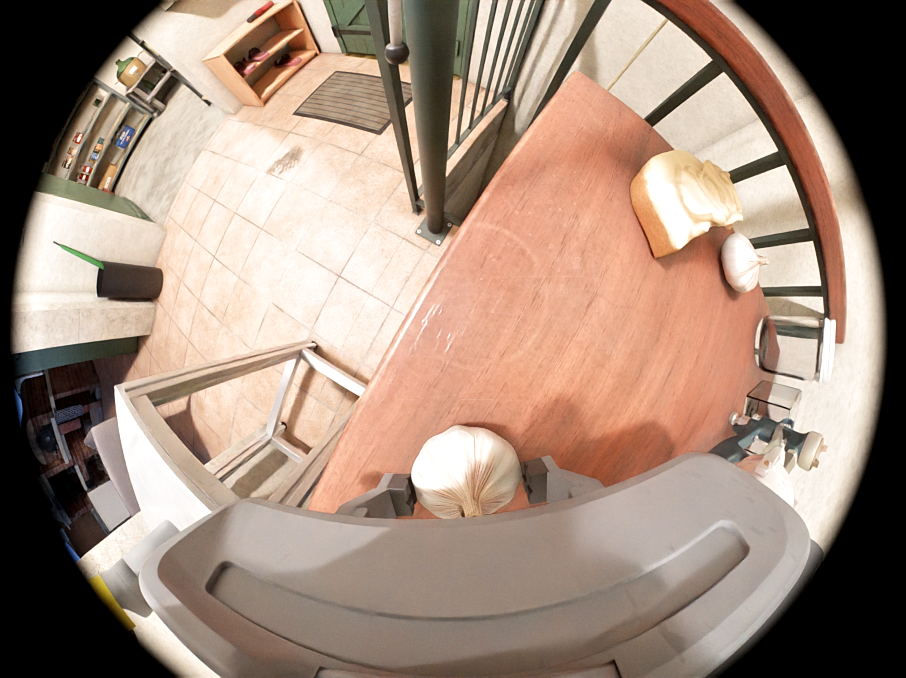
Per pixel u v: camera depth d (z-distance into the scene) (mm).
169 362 876
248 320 893
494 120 907
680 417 147
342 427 530
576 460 143
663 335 139
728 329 144
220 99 585
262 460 740
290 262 885
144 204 754
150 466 142
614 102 124
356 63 797
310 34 567
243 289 881
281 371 917
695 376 144
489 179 1710
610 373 139
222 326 886
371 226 892
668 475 53
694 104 308
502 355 135
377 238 897
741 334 147
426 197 603
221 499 179
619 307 136
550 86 182
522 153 126
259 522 55
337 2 361
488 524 60
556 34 392
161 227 799
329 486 137
